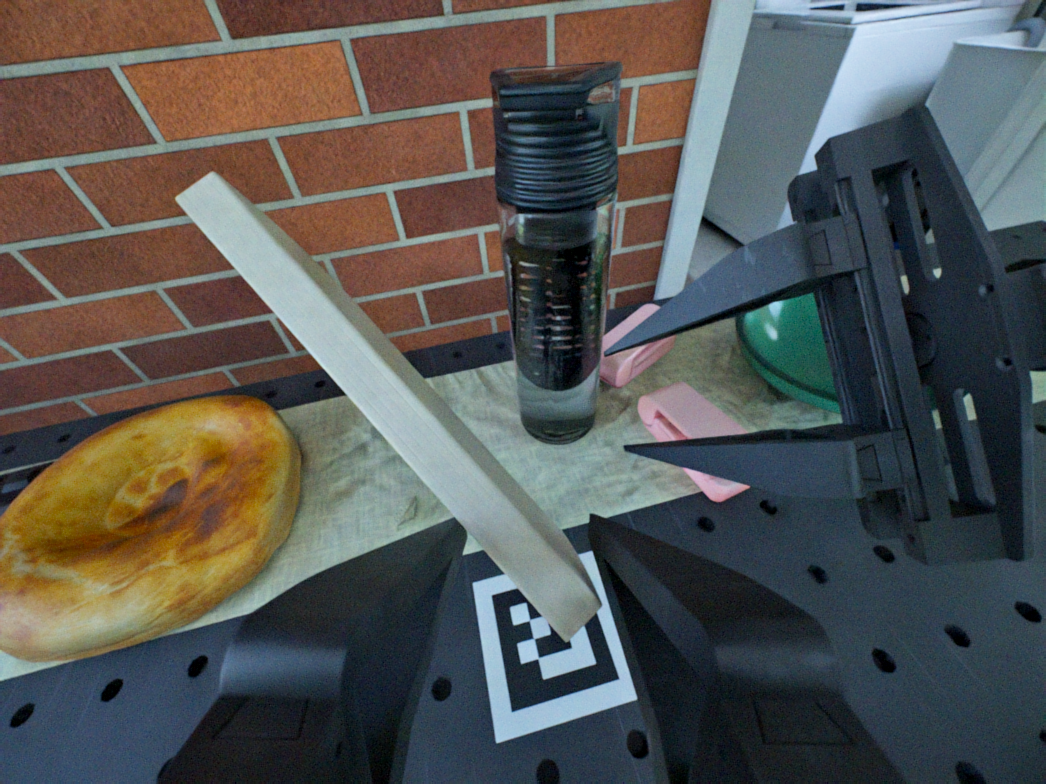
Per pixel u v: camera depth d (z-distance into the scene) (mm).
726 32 436
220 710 60
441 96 426
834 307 162
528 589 112
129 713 244
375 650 73
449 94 427
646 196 556
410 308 592
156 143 400
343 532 315
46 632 242
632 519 306
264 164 432
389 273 548
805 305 415
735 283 143
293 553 306
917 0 1606
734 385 392
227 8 349
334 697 62
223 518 285
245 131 409
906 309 149
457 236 534
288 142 423
